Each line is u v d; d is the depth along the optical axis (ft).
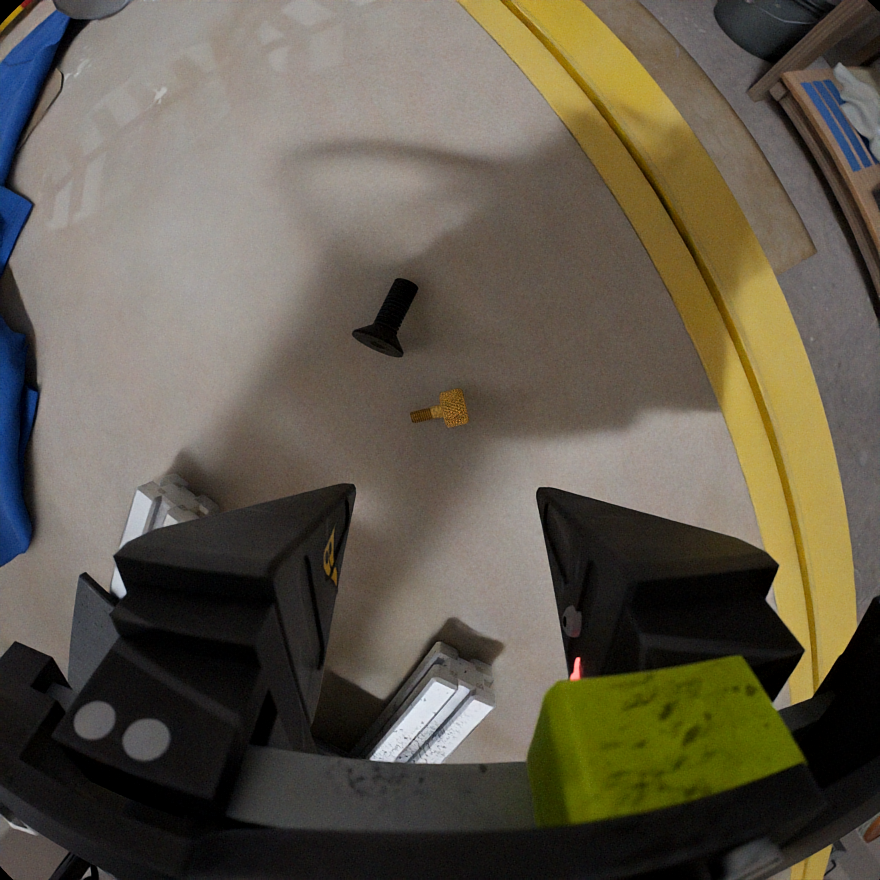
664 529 0.237
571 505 0.303
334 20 0.502
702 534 0.223
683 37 2.522
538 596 0.616
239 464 0.607
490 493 0.598
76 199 0.556
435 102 0.525
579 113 0.515
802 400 0.556
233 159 0.545
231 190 0.552
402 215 0.552
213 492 0.615
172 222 0.561
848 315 2.821
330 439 0.597
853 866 2.348
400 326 0.546
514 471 0.593
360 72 0.519
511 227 0.549
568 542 0.270
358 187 0.548
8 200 0.530
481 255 0.556
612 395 0.574
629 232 0.542
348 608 0.630
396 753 0.552
